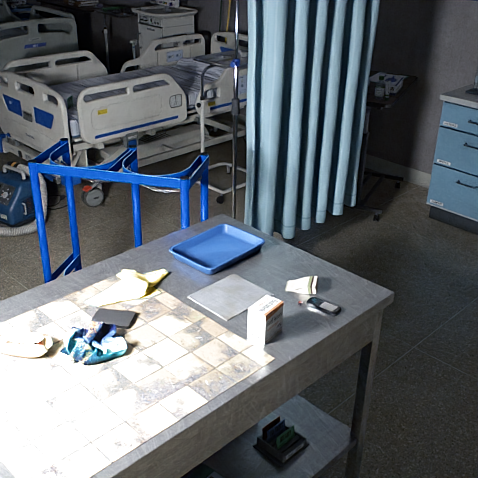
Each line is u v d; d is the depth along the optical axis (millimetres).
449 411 2898
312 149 3559
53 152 2789
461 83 4736
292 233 3665
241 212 4664
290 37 3218
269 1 2992
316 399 2942
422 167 5187
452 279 3917
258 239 2326
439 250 4240
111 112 4310
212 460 2251
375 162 5481
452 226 4561
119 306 1974
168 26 5956
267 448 2278
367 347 2177
